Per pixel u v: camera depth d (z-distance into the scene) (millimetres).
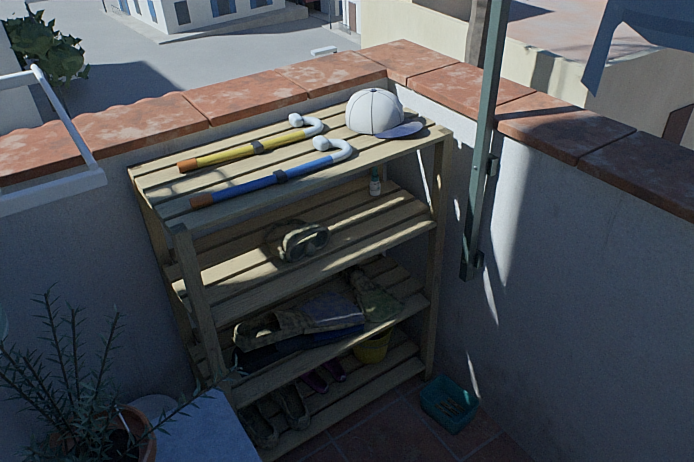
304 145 1383
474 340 1802
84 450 764
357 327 1673
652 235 1114
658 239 1106
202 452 904
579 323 1373
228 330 1690
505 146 1368
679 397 1202
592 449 1505
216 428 939
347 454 1796
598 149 1214
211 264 1456
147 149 1363
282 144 1378
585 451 1532
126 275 1506
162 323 1658
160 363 1732
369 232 1542
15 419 1448
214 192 1174
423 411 1917
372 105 1380
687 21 789
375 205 1651
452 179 1594
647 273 1156
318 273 1407
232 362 1588
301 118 1454
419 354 2015
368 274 1879
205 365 1582
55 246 1353
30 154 1265
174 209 1167
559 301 1404
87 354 1561
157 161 1340
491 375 1792
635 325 1231
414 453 1791
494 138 1391
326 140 1342
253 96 1501
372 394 1862
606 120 1310
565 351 1453
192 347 1639
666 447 1284
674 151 1179
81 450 788
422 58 1699
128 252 1474
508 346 1657
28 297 1379
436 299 1773
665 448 1288
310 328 1589
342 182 1792
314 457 1791
